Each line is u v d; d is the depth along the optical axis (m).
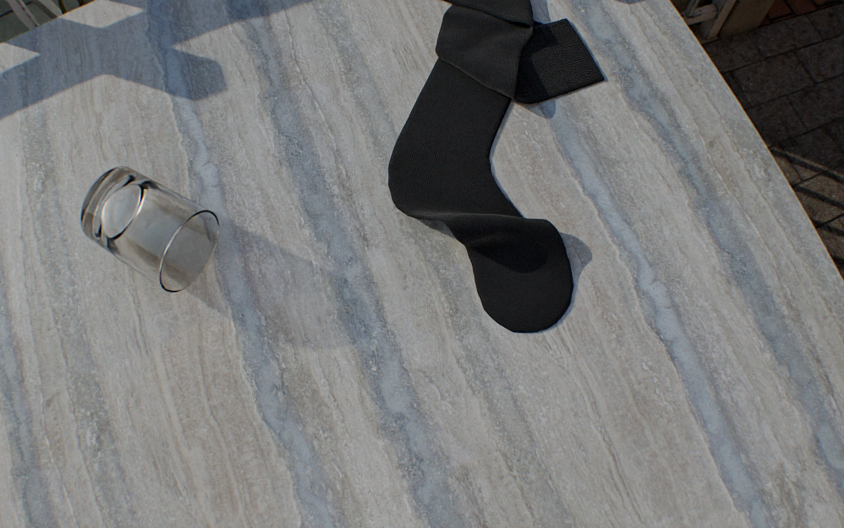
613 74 0.708
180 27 0.735
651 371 0.601
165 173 0.672
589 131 0.684
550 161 0.673
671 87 0.703
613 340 0.611
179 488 0.568
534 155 0.675
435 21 0.732
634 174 0.668
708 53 1.775
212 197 0.662
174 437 0.583
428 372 0.603
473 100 0.693
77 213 0.658
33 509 0.557
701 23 1.774
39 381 0.599
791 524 0.550
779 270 0.632
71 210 0.659
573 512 0.560
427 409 0.592
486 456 0.578
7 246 0.647
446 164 0.668
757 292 0.625
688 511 0.558
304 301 0.626
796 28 1.813
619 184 0.664
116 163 0.677
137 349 0.611
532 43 0.714
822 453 0.571
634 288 0.628
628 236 0.645
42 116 0.699
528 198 0.659
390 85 0.704
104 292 0.629
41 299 0.627
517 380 0.600
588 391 0.596
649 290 0.627
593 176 0.667
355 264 0.638
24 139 0.690
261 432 0.585
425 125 0.683
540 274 0.630
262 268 0.637
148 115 0.696
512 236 0.621
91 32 0.738
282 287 0.631
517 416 0.589
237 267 0.637
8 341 0.612
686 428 0.583
